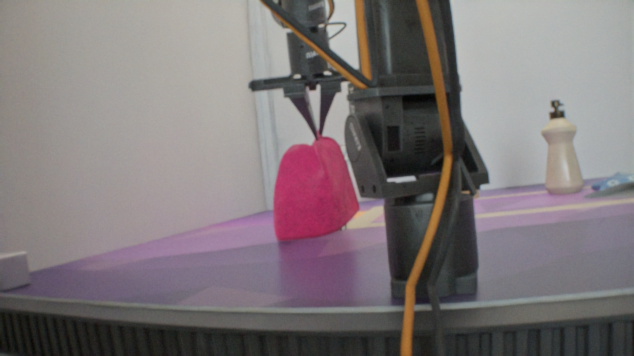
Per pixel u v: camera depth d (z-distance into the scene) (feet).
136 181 2.253
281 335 0.764
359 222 2.215
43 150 1.662
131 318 0.892
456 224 0.818
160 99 2.525
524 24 3.293
